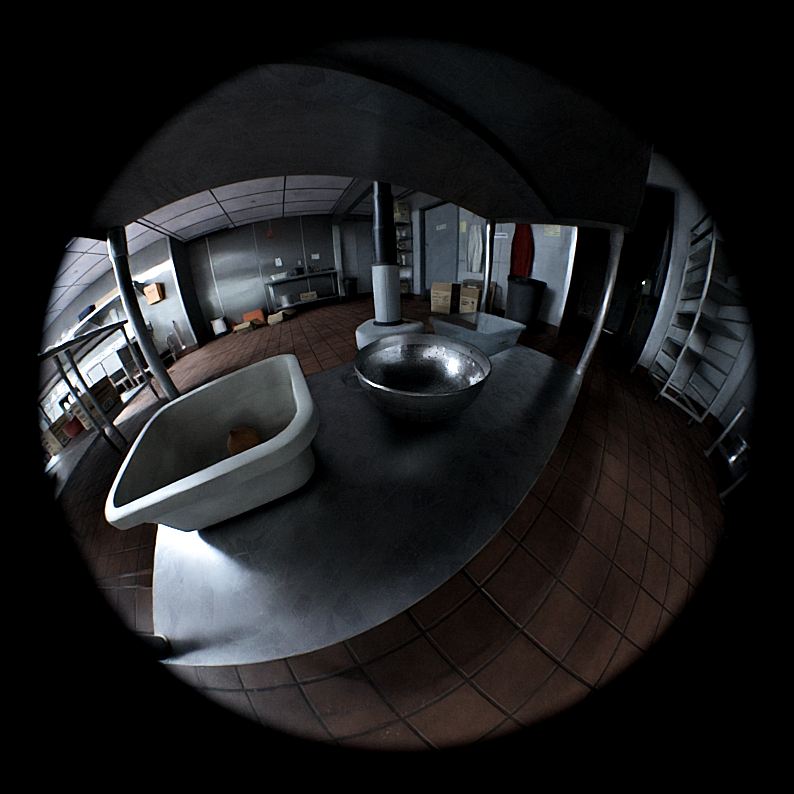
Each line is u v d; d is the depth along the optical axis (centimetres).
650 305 95.3
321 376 55.7
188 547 11.3
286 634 7.2
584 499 34.6
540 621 13.2
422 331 96.4
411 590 13.7
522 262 171.4
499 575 25.6
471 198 43.9
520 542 31.0
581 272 334.5
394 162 25.6
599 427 57.1
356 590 13.6
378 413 40.5
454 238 249.1
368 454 31.4
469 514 21.4
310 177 150.5
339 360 122.1
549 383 48.5
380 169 28.7
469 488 24.9
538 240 140.7
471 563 29.5
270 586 11.9
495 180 28.4
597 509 30.2
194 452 24.9
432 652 13.2
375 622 10.4
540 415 36.9
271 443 14.9
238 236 232.4
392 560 17.0
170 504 7.6
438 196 46.0
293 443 15.6
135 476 8.4
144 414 70.6
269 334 220.6
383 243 70.7
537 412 37.8
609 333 302.2
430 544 18.5
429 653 13.1
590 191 14.5
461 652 12.3
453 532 19.6
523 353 68.6
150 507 5.8
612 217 18.1
